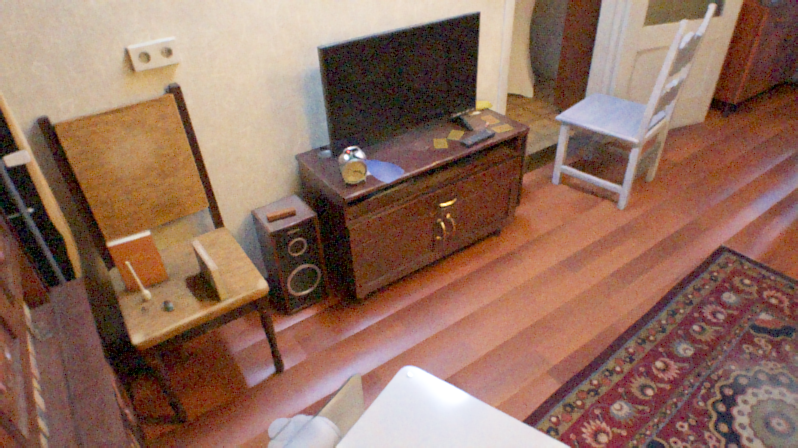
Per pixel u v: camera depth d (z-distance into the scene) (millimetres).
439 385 862
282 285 2096
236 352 2056
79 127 1539
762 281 2273
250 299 1656
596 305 2203
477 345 2048
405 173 1938
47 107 1517
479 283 2341
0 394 811
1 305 1021
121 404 1480
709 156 3226
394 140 2164
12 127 1452
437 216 2184
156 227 1909
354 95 1871
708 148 3312
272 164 2073
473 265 2444
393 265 2182
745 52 3351
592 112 2780
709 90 3458
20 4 1360
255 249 2225
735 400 1786
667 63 2259
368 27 2027
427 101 2089
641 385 1856
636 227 2644
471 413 816
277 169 2098
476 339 2073
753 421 1716
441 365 1974
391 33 1836
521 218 2741
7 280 1144
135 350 2077
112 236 1725
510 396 1850
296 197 2125
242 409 1840
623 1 2891
